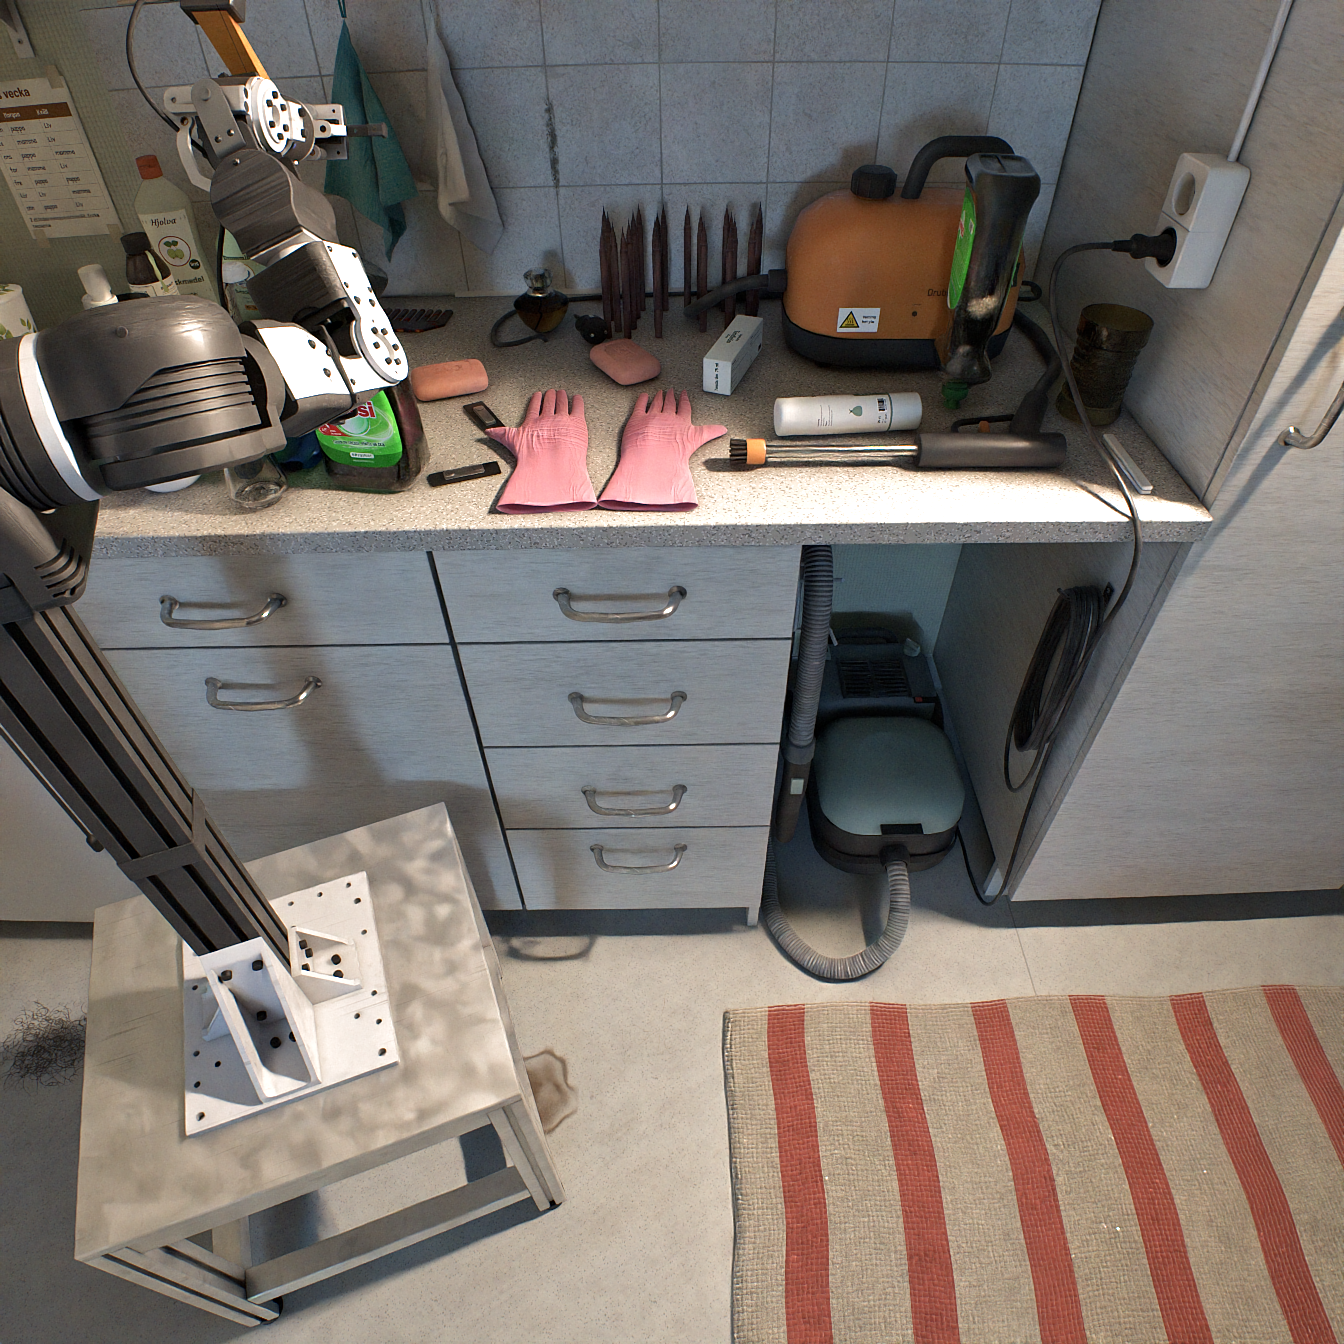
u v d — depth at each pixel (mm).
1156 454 943
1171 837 1297
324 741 1120
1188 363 894
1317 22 674
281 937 887
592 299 1268
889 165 1169
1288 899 1523
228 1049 893
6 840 1271
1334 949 1449
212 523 871
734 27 1053
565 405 1017
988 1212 1177
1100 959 1453
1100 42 1042
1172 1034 1346
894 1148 1242
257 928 812
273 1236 1168
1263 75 738
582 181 1183
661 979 1445
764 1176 1216
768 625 980
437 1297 1117
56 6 1021
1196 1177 1197
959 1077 1310
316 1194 1208
